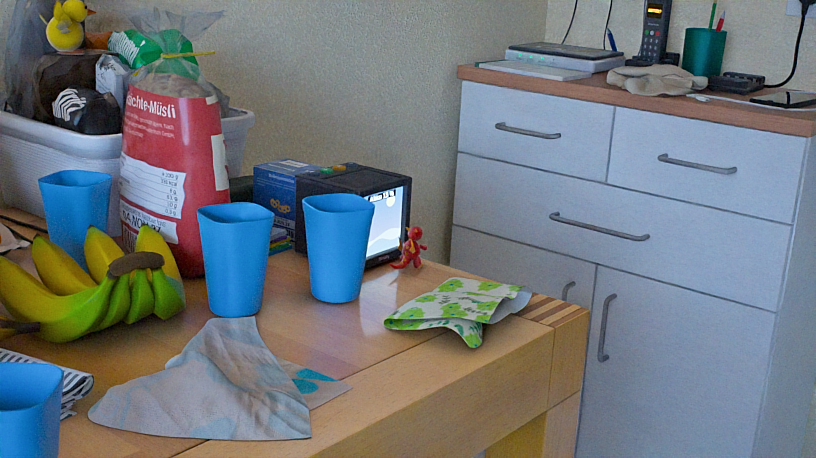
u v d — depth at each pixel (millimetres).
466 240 2116
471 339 904
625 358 1927
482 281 1043
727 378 1801
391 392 820
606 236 1901
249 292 943
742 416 1797
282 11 1644
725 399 1811
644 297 1875
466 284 1028
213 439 731
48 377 610
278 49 1656
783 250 1691
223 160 1033
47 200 1011
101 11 1379
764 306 1731
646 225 1843
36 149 1184
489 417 909
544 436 1009
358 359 878
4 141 1228
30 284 892
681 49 2100
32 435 563
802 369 1943
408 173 2011
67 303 861
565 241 1961
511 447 1037
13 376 610
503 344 927
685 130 1759
